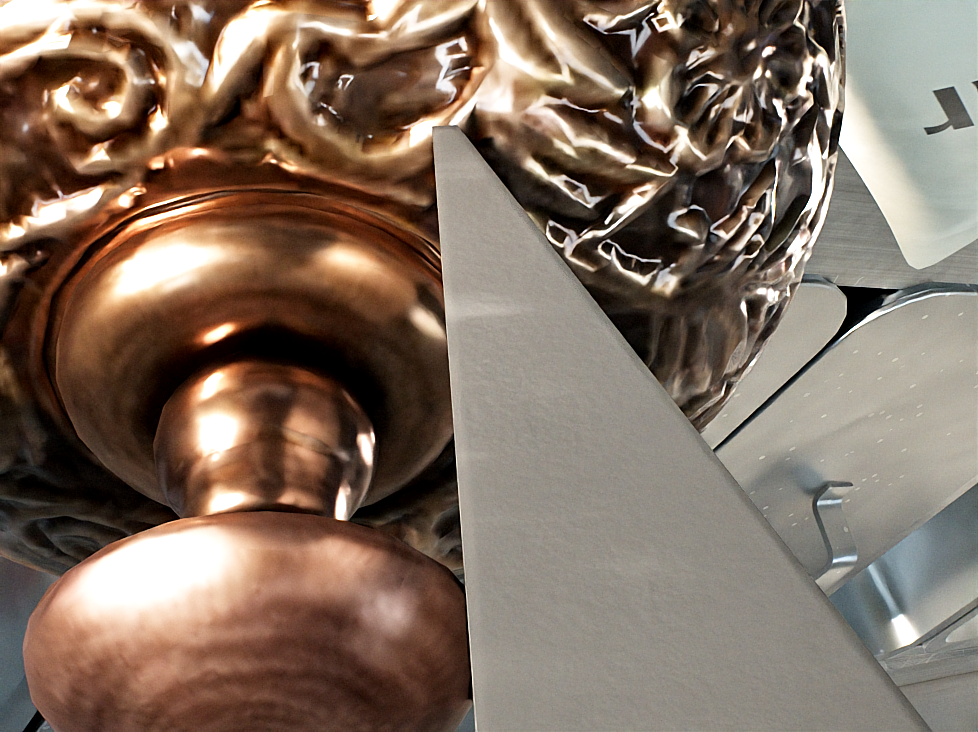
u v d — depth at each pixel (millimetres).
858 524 631
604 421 70
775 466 540
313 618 80
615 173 99
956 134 292
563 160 97
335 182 95
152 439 103
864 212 406
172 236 96
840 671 59
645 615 61
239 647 80
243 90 91
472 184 87
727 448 509
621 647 60
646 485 67
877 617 863
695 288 108
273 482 92
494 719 57
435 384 103
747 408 487
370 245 97
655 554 64
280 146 93
